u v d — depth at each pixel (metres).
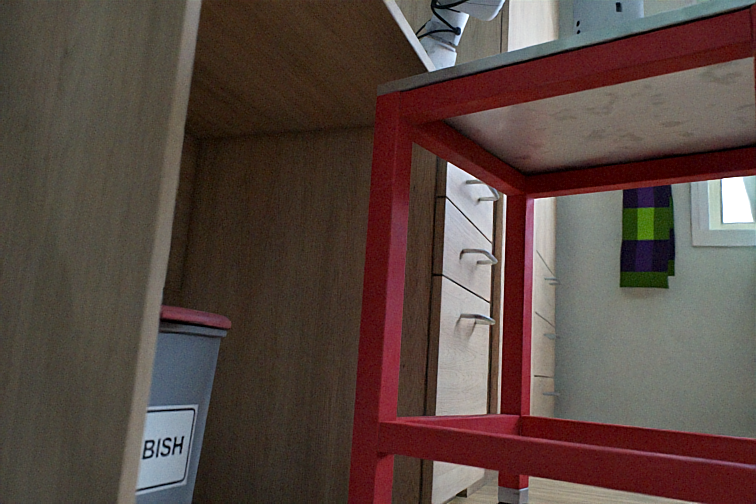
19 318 0.466
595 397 2.613
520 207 1.150
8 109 0.517
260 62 0.986
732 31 0.613
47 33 0.519
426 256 1.120
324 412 1.128
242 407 1.186
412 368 1.088
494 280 1.524
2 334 0.469
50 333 0.453
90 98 0.486
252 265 1.242
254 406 1.178
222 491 1.166
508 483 1.065
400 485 1.055
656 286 2.530
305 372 1.156
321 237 1.201
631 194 2.636
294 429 1.141
